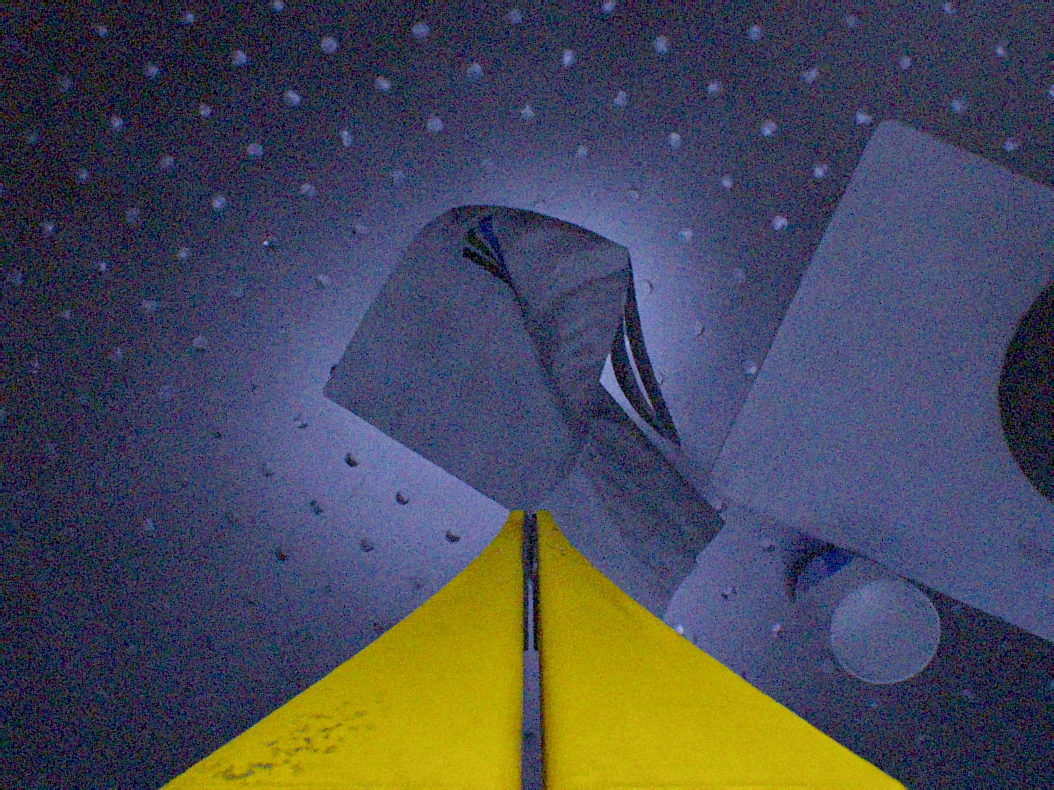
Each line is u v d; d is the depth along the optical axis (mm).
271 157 511
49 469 541
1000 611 517
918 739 545
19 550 549
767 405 510
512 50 497
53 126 516
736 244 503
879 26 485
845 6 484
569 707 72
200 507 539
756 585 527
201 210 517
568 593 108
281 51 503
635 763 61
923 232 494
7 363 534
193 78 508
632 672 80
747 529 523
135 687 556
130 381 532
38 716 562
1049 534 510
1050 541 511
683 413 516
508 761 65
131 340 529
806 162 496
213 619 547
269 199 514
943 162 488
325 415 528
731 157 497
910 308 499
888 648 479
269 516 537
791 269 503
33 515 545
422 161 507
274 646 547
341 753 63
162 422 534
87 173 529
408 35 499
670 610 531
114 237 522
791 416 510
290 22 501
